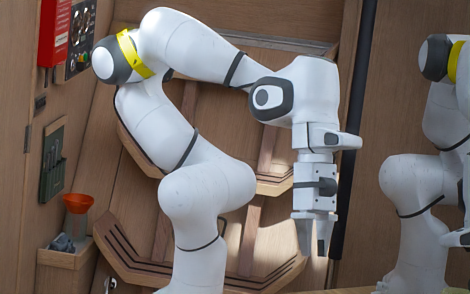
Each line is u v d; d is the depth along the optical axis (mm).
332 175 2447
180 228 2666
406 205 2942
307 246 2407
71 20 3610
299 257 3741
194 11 4181
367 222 3997
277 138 3996
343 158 3566
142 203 3985
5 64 3195
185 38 2606
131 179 4019
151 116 2734
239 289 3719
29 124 3465
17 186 3449
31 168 3574
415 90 3875
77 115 3985
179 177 2613
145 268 3821
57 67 3628
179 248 2694
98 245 3781
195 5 4176
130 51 2682
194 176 2622
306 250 2410
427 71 2744
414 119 3894
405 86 3880
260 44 4119
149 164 3897
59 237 3821
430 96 2880
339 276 4055
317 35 4101
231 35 4143
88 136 4094
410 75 3869
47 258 3745
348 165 3562
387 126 3919
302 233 2410
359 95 3515
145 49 2692
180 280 2718
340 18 4072
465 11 3791
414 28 3837
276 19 4122
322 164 2426
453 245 2355
